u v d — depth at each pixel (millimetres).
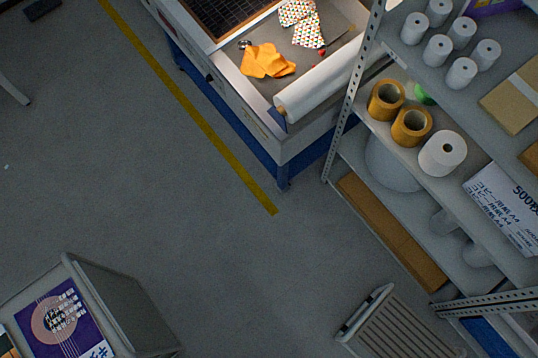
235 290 2400
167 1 1879
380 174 1950
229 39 1823
